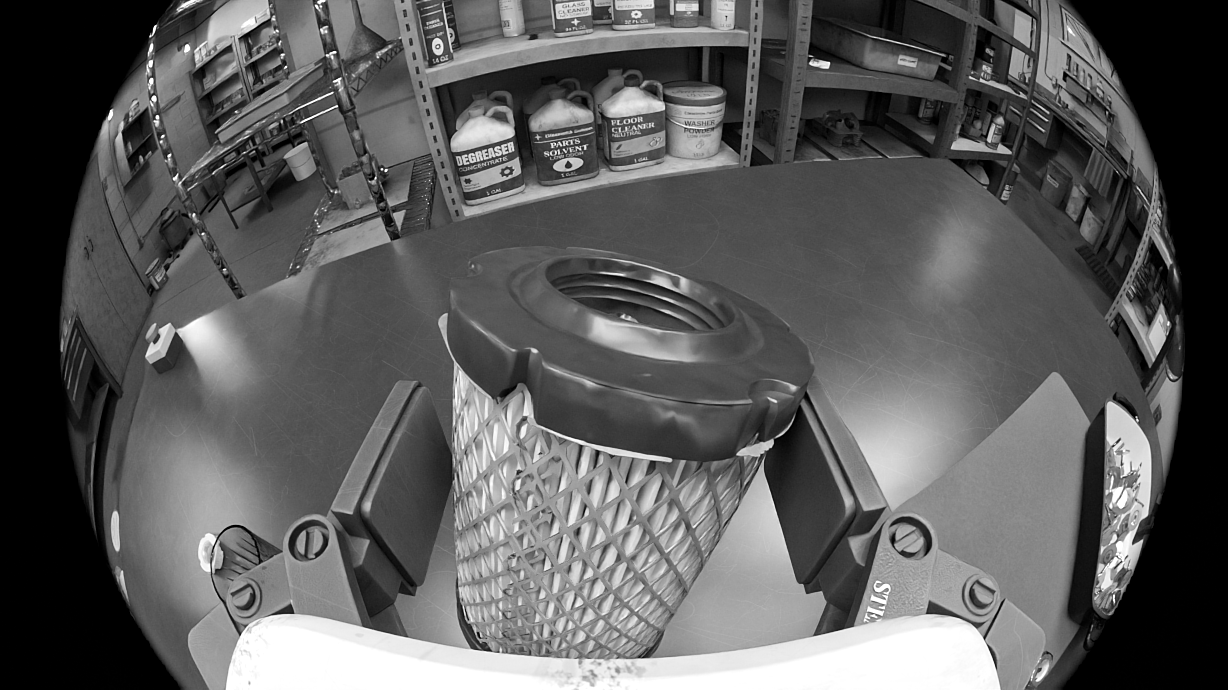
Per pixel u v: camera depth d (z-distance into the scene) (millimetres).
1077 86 1483
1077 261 1770
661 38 902
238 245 2300
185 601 226
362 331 498
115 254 1409
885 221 604
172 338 483
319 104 1035
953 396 388
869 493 64
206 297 1926
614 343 75
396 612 69
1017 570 242
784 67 975
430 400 94
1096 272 1697
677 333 77
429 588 299
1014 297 484
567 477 73
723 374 73
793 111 1046
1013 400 371
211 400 429
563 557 81
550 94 1024
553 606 90
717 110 1155
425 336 486
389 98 1130
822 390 88
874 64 1043
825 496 72
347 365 462
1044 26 1514
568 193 1173
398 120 1198
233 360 479
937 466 339
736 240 572
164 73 1712
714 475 78
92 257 1032
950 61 1199
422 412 89
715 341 80
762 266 535
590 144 1127
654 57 1301
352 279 572
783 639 262
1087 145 1778
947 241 572
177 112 2312
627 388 62
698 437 65
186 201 479
